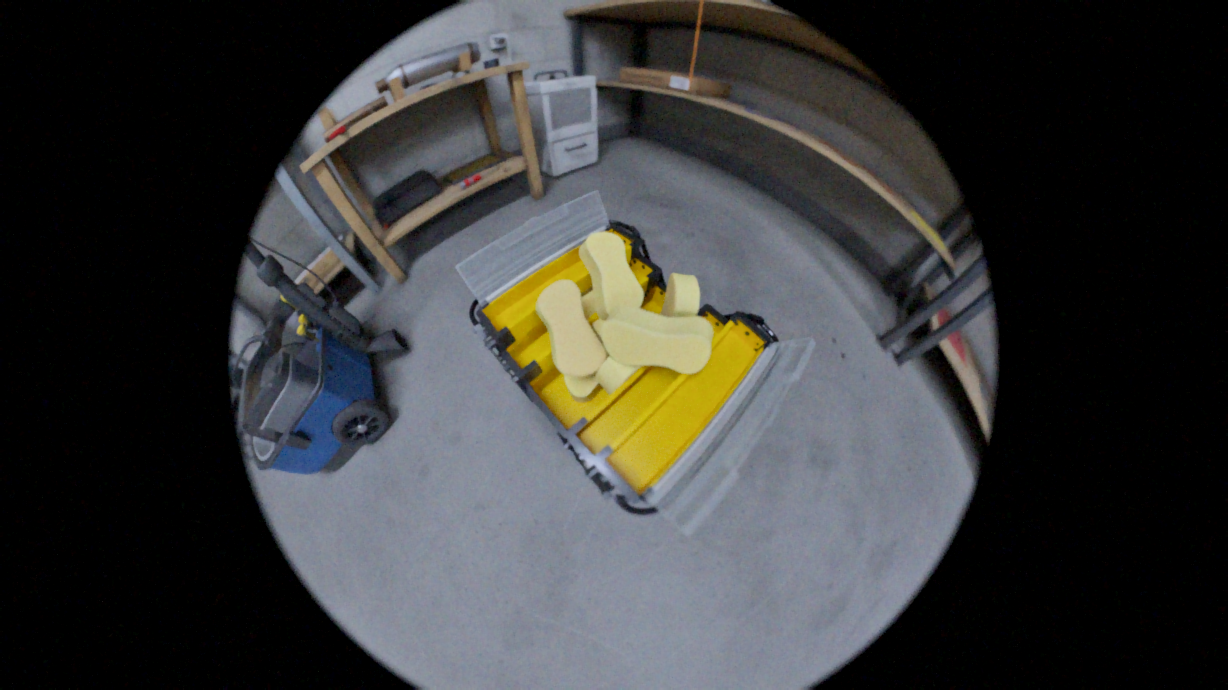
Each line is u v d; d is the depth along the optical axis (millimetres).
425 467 483
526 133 692
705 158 1256
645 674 278
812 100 563
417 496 448
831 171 755
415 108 540
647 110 1237
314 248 575
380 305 711
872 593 286
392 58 279
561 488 488
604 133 1323
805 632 283
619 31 704
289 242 443
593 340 467
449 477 479
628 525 455
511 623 333
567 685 256
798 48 372
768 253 850
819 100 538
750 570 395
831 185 804
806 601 331
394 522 407
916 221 376
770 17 224
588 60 813
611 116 1235
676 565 413
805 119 664
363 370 481
